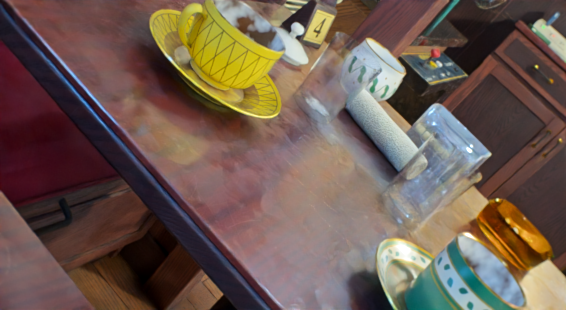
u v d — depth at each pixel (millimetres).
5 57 797
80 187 799
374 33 980
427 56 2099
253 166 517
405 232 622
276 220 477
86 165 798
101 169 830
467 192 865
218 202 444
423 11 942
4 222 308
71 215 777
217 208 438
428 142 825
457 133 806
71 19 501
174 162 445
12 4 461
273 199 498
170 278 1234
